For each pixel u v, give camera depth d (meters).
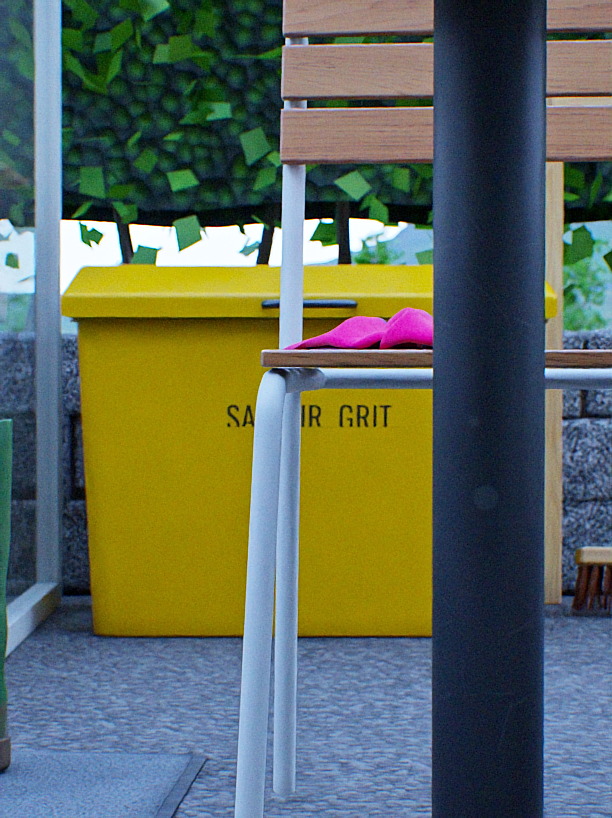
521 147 1.008
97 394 3.172
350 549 3.190
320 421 3.175
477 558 1.010
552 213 3.640
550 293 3.145
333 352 1.552
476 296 1.007
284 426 1.910
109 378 3.169
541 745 1.030
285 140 1.924
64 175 4.086
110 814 1.890
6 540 2.074
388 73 1.924
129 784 2.025
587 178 4.147
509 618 1.011
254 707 1.517
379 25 1.932
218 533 3.188
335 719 2.465
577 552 3.500
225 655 3.012
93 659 2.970
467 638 1.013
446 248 1.017
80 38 3.925
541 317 1.023
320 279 3.267
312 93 1.929
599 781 2.098
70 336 3.821
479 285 1.006
